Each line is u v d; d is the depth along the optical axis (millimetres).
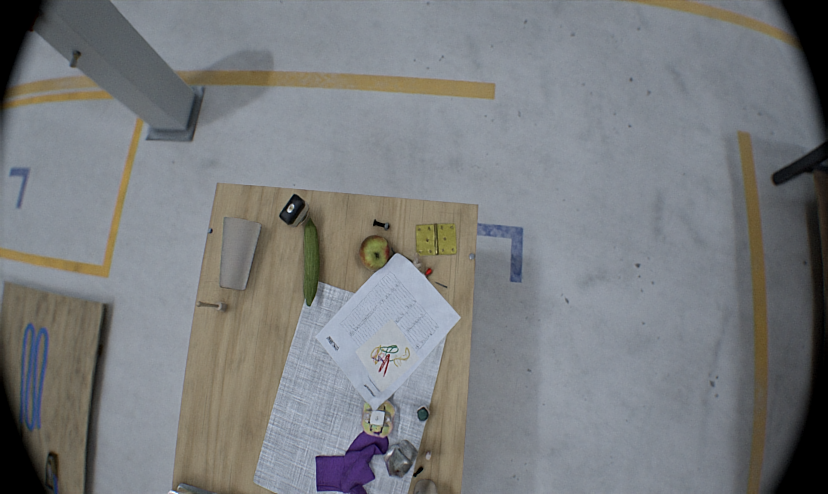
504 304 1567
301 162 1736
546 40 1801
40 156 1838
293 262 925
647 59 1760
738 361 1465
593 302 1550
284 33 1883
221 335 898
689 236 1581
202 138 1789
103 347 1611
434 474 816
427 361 863
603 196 1636
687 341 1496
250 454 841
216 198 968
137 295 1651
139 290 1655
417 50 1822
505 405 1490
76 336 1566
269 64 1850
